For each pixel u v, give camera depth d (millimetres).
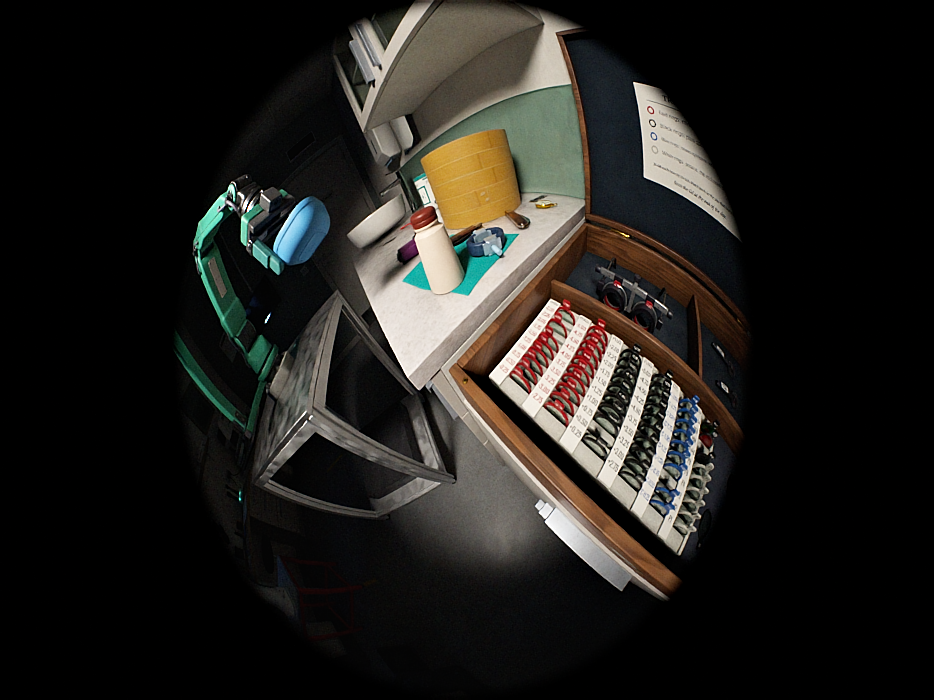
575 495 106
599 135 164
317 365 356
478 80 246
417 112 479
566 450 164
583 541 140
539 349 222
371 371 1733
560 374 214
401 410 1026
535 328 268
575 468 163
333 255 1573
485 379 268
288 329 1460
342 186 1279
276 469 266
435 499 890
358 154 1191
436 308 259
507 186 352
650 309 164
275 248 133
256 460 258
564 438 171
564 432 175
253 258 828
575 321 250
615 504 115
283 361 398
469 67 210
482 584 535
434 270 246
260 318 1085
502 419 169
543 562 517
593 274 310
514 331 267
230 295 181
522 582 486
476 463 945
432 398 1298
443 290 266
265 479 250
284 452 263
